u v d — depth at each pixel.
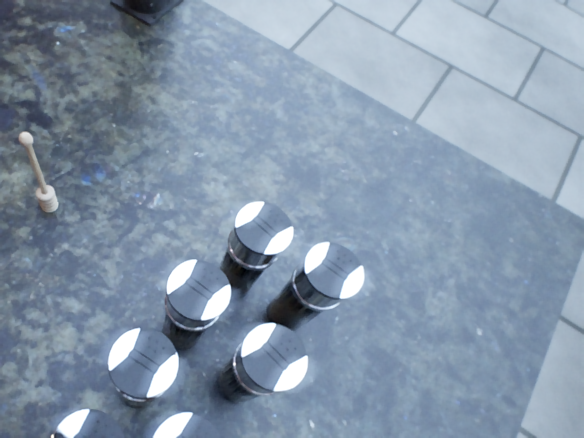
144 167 0.489
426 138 0.543
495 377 0.422
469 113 1.647
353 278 0.323
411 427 0.396
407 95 1.659
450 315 0.445
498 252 0.482
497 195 0.515
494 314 0.450
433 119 1.618
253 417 0.388
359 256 0.465
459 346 0.432
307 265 0.324
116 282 0.429
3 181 0.466
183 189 0.481
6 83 0.522
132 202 0.468
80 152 0.490
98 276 0.430
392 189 0.506
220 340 0.414
